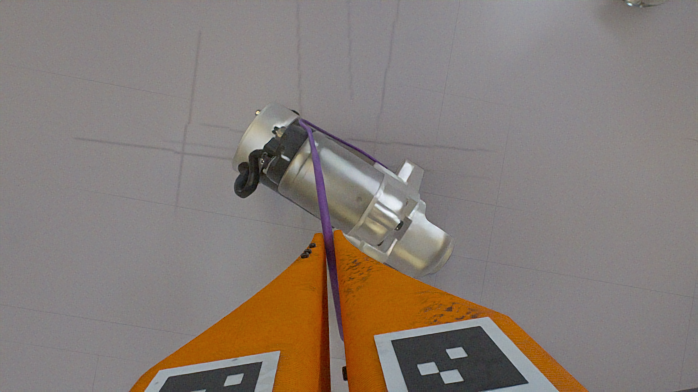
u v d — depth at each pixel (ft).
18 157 1.521
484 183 1.630
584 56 1.660
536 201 1.643
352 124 1.599
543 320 1.641
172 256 1.553
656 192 1.675
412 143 1.614
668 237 1.676
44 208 1.526
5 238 1.516
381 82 1.608
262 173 1.329
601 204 1.660
